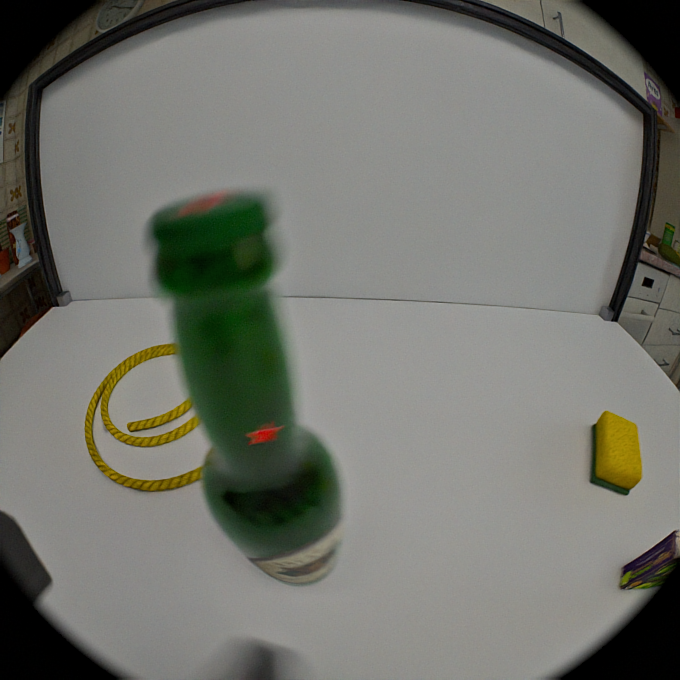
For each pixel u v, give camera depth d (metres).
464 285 0.497
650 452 0.206
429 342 0.409
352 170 0.396
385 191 0.413
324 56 0.294
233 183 0.400
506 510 0.198
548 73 0.265
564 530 0.167
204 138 0.356
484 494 0.215
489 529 0.186
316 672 0.094
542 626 0.097
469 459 0.248
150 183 0.385
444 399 0.317
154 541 0.162
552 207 0.406
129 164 0.361
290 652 0.107
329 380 0.339
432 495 0.219
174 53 0.261
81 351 0.350
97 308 0.464
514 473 0.229
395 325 0.443
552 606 0.109
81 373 0.310
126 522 0.168
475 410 0.302
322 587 0.154
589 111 0.287
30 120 0.224
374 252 0.467
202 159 0.374
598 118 0.289
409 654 0.105
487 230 0.440
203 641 0.102
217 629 0.113
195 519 0.188
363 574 0.163
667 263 0.524
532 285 0.493
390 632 0.122
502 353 0.391
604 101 0.262
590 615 0.084
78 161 0.335
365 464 0.248
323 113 0.347
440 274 0.486
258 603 0.138
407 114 0.345
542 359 0.380
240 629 0.117
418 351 0.391
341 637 0.120
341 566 0.169
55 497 0.158
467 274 0.485
